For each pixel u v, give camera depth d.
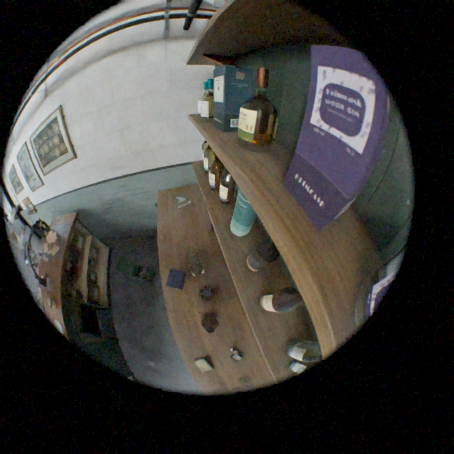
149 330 0.707
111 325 0.552
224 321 0.418
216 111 0.408
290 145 0.304
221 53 0.332
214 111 0.424
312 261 0.095
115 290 1.025
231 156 0.267
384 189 0.058
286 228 0.133
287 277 0.356
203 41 0.218
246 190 0.210
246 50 0.268
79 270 0.713
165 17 0.172
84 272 0.730
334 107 0.068
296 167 0.157
